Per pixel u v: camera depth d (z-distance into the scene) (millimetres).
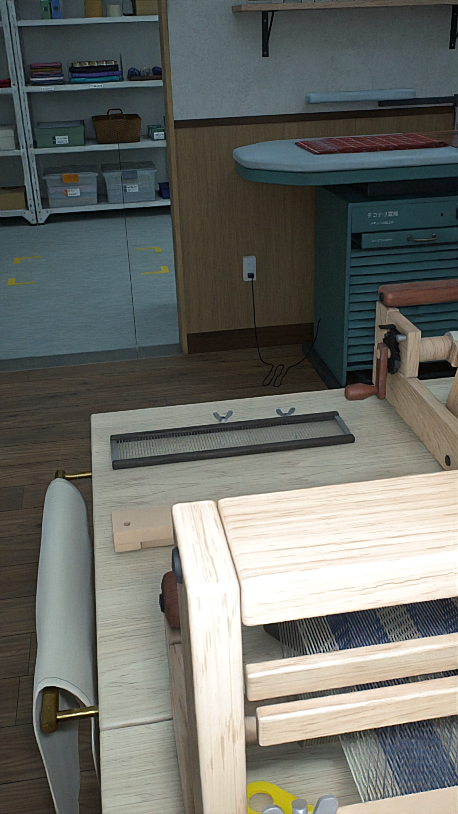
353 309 2739
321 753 612
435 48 2946
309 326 3344
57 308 3921
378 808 302
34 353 3379
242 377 3069
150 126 5707
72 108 5773
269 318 3306
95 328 3636
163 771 602
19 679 1672
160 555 851
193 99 2884
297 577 264
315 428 1105
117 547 848
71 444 2620
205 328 3278
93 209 5660
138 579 815
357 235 2783
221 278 3196
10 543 2121
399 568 269
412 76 2977
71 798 1035
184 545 281
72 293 4138
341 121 3006
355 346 2813
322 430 1098
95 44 5616
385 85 2975
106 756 617
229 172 3019
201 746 291
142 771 603
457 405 964
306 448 1054
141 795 584
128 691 677
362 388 1104
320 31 2855
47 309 3913
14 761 1482
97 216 5846
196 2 2747
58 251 4948
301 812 284
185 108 2893
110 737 633
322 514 296
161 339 3477
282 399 1194
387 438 1071
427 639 343
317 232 2971
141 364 3225
